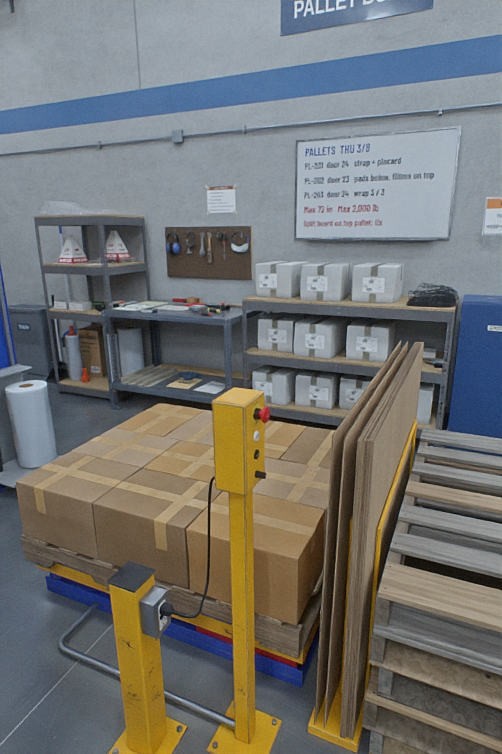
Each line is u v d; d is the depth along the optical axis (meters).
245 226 4.147
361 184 3.683
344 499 1.293
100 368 4.855
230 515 1.258
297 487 1.842
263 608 1.548
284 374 3.761
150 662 1.367
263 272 3.674
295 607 1.492
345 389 3.661
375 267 3.302
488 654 1.206
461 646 1.230
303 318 3.882
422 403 3.378
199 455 2.115
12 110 4.856
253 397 1.161
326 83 3.603
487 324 3.151
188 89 4.050
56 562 1.992
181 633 1.850
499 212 3.372
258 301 3.609
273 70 3.731
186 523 1.622
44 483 1.888
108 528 1.751
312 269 3.430
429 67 3.310
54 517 1.865
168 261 4.559
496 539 1.495
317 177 3.803
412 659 1.335
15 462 3.091
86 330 4.786
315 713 1.497
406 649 1.367
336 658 1.528
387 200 3.639
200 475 1.942
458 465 2.179
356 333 3.452
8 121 4.914
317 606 1.739
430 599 1.245
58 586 2.098
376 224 3.718
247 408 1.121
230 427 1.138
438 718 1.313
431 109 3.348
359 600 1.316
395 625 1.297
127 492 1.818
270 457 2.096
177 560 1.649
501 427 3.291
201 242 4.317
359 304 3.306
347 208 3.773
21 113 4.821
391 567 1.365
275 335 3.747
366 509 1.230
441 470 1.915
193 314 3.813
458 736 1.370
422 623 1.303
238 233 4.124
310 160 3.789
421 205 3.553
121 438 2.297
